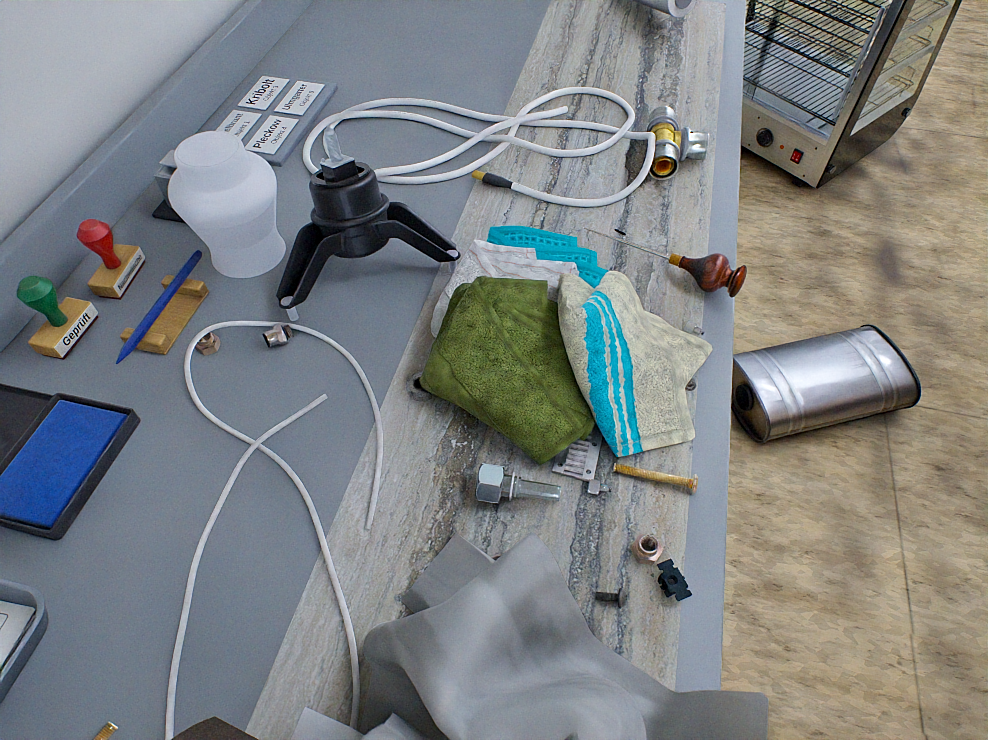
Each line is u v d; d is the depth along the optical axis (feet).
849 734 3.928
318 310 2.038
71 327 1.911
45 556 1.565
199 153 1.857
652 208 2.328
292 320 1.998
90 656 1.433
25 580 1.531
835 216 6.734
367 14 3.183
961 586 4.464
